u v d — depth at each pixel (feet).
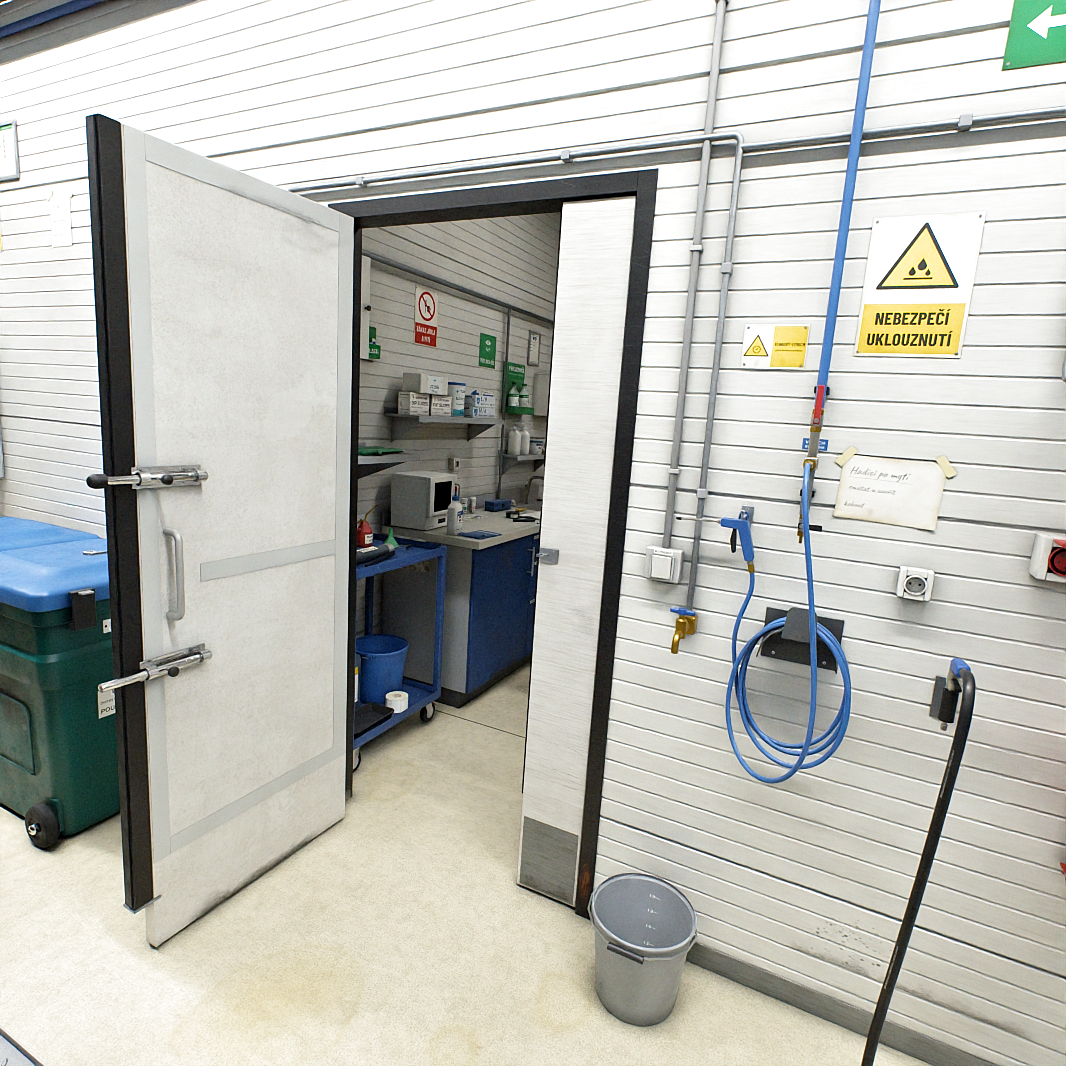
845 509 5.047
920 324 4.676
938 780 5.003
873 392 4.868
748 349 5.214
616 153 5.446
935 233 4.568
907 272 4.671
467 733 10.196
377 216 6.668
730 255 5.126
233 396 5.767
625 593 5.961
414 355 11.398
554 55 5.624
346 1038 5.178
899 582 4.830
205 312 5.429
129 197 4.784
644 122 5.359
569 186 5.691
